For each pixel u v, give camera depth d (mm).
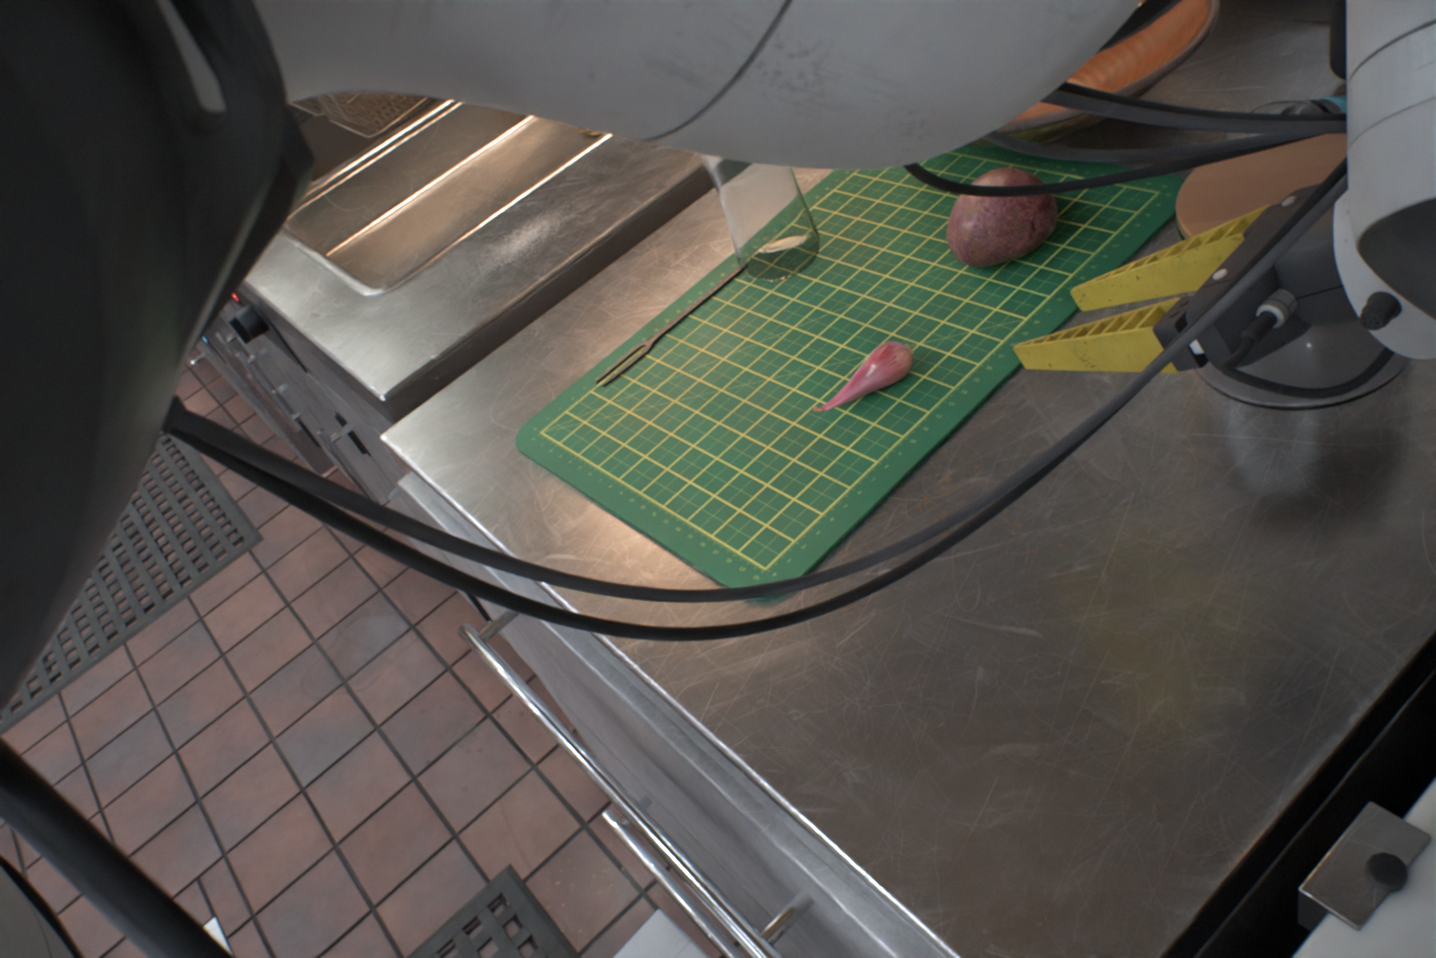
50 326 84
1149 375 360
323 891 1781
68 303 86
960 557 635
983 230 771
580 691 882
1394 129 290
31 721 2347
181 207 101
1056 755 532
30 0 83
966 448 693
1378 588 536
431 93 162
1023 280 784
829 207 938
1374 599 533
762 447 753
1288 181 600
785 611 650
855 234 896
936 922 495
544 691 1922
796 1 146
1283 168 609
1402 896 429
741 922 616
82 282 86
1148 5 200
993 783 532
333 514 223
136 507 2809
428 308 1037
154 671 2326
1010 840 510
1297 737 499
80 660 2445
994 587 612
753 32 149
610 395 854
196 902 1853
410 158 1362
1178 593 571
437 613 2156
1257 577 562
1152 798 502
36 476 87
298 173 112
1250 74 873
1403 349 411
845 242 893
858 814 545
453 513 856
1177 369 485
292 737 2050
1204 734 514
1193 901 466
